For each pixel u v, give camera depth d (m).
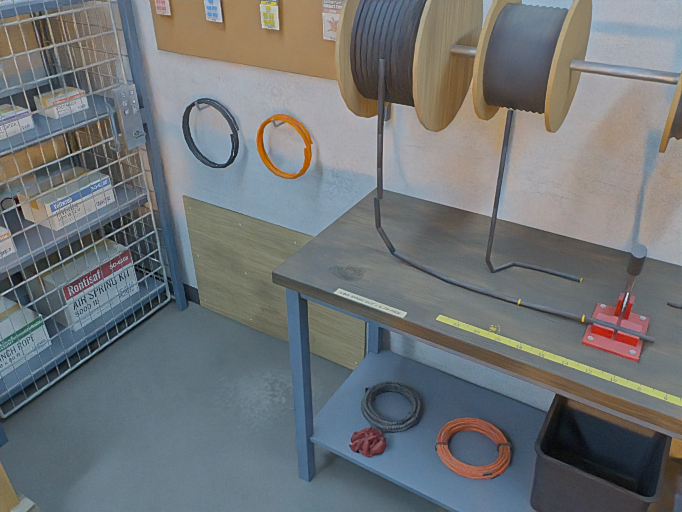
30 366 2.426
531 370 1.320
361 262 1.665
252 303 2.729
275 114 2.110
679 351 1.346
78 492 2.090
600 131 1.589
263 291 2.646
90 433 2.310
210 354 2.680
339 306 1.554
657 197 1.590
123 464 2.187
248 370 2.592
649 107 1.500
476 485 1.842
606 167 1.624
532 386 2.112
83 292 2.406
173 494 2.079
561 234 1.785
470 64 1.582
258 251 2.537
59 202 2.362
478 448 1.960
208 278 2.821
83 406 2.427
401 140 1.927
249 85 2.157
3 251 2.219
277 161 2.257
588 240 1.749
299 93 2.055
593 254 1.686
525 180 1.766
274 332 2.743
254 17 1.978
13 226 2.423
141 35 2.328
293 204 2.318
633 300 1.404
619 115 1.546
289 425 2.332
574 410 1.860
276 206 2.373
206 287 2.864
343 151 2.071
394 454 1.944
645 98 1.495
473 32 1.536
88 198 2.305
